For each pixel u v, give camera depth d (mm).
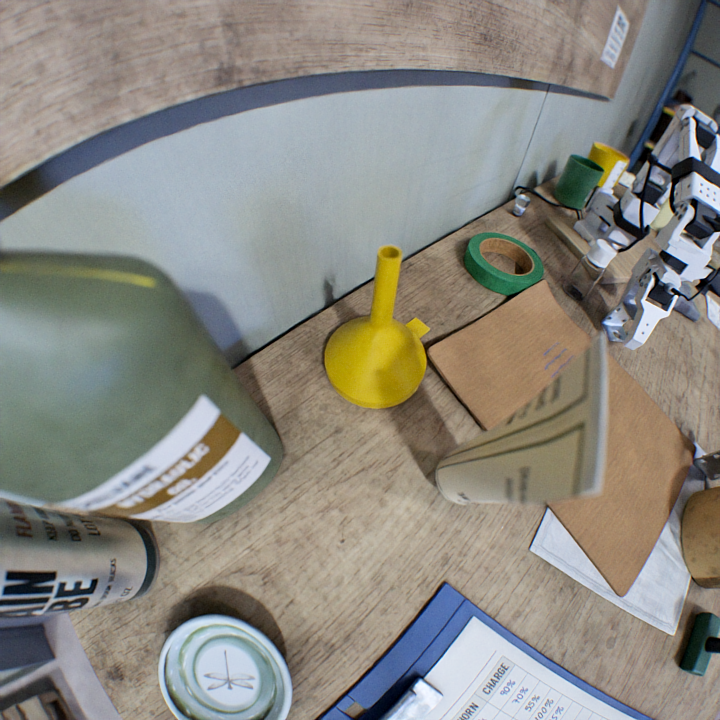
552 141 527
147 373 75
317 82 171
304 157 212
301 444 238
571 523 189
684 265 215
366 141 239
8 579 63
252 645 143
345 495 215
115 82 89
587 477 70
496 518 202
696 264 204
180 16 85
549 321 314
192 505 141
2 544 67
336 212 279
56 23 52
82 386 59
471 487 149
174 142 142
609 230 359
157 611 155
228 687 124
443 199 395
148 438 85
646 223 310
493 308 329
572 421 93
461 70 219
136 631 143
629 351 296
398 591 175
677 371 278
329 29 133
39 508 106
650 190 279
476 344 291
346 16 131
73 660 540
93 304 61
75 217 127
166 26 85
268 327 326
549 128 472
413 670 140
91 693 480
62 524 111
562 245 418
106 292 65
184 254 199
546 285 324
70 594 94
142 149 132
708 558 131
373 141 244
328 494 215
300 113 182
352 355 244
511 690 123
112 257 75
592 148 480
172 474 108
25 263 51
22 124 71
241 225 217
